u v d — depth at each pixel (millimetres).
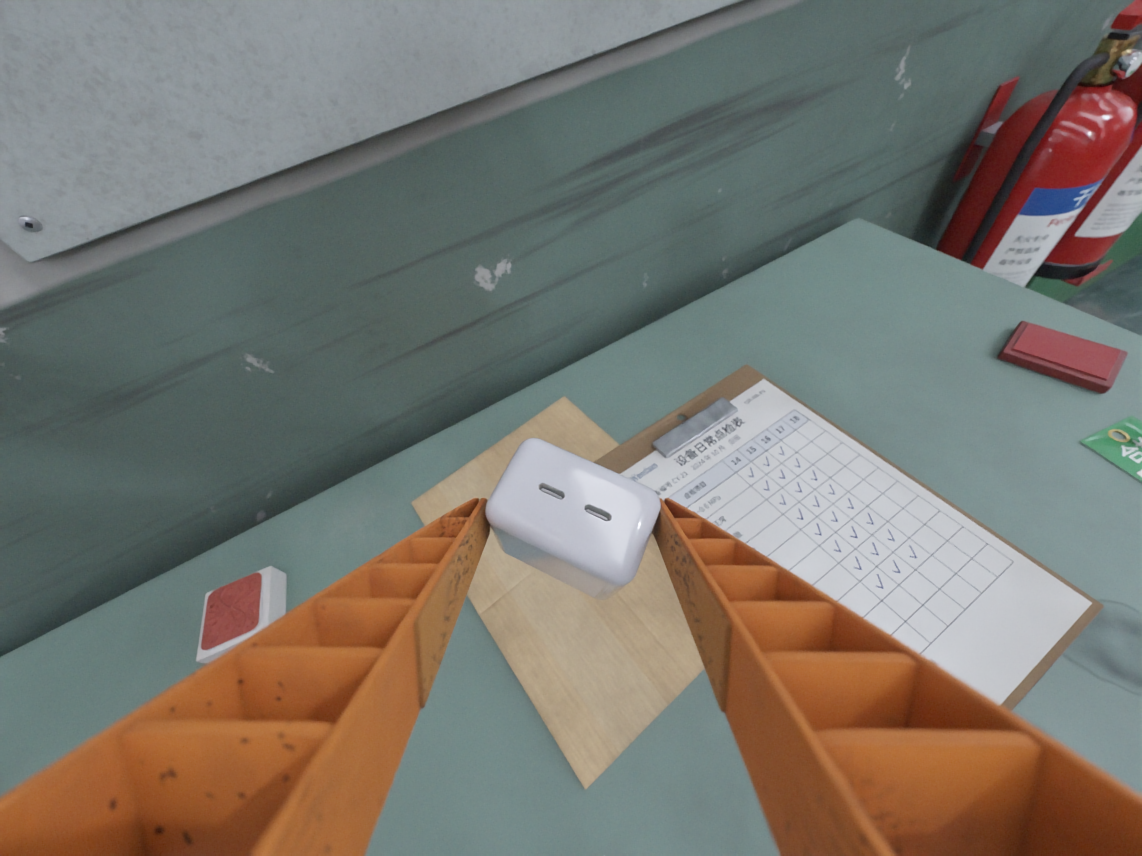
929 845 61
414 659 87
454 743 344
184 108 277
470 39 322
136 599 470
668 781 310
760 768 73
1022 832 60
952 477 407
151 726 61
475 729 348
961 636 327
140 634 445
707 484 434
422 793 329
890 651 79
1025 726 60
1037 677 307
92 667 432
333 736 59
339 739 59
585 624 378
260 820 63
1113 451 396
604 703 341
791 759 62
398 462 526
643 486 147
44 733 401
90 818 58
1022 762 59
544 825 307
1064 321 492
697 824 294
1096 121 586
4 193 264
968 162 749
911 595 349
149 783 62
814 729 77
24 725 408
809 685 75
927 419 447
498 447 510
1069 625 322
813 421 461
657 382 535
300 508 508
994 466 407
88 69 250
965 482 402
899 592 351
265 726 61
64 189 275
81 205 283
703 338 568
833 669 75
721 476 437
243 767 61
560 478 146
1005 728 62
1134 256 1718
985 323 508
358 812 64
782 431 459
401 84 320
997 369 469
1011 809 60
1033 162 631
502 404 555
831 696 76
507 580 413
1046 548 359
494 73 342
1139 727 288
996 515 381
